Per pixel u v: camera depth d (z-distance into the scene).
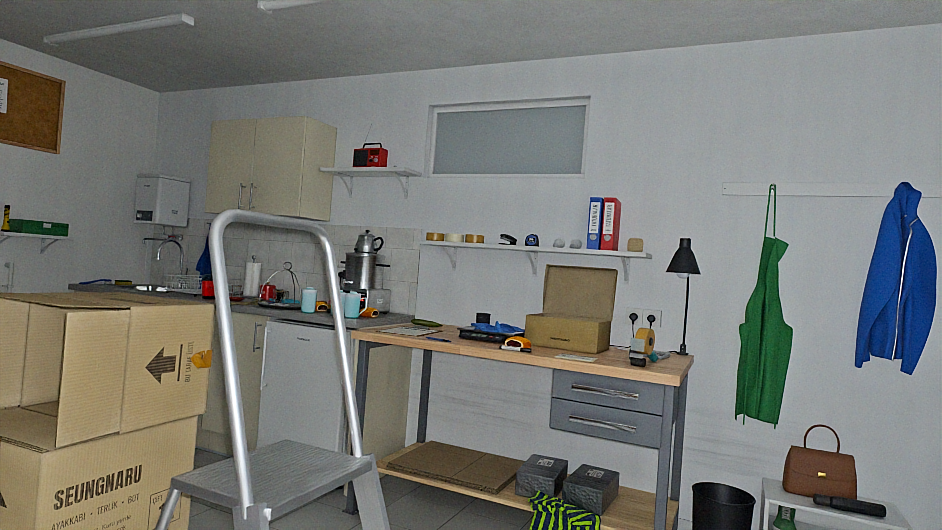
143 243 4.162
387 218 3.621
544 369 3.151
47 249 3.903
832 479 2.435
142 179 4.188
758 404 2.650
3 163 3.643
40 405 1.525
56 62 3.882
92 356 1.274
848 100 2.612
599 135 3.080
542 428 3.141
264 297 3.829
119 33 3.234
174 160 4.462
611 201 2.825
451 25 2.874
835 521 2.538
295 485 1.104
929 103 2.488
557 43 2.997
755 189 2.739
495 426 3.256
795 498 2.432
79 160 4.052
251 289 3.891
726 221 2.801
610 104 3.063
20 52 3.690
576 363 2.317
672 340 2.881
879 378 2.518
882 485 2.498
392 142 3.630
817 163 2.652
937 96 2.477
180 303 1.516
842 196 2.600
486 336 2.744
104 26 3.232
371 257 3.338
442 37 3.033
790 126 2.704
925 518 2.432
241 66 3.761
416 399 3.477
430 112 3.557
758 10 2.486
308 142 3.574
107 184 4.239
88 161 4.108
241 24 3.067
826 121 2.644
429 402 3.439
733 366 2.760
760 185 2.731
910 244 2.420
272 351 3.173
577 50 3.070
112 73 4.144
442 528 2.698
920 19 2.464
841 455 2.452
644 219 2.963
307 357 3.069
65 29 3.345
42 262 3.880
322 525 2.637
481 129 3.454
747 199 2.767
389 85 3.658
